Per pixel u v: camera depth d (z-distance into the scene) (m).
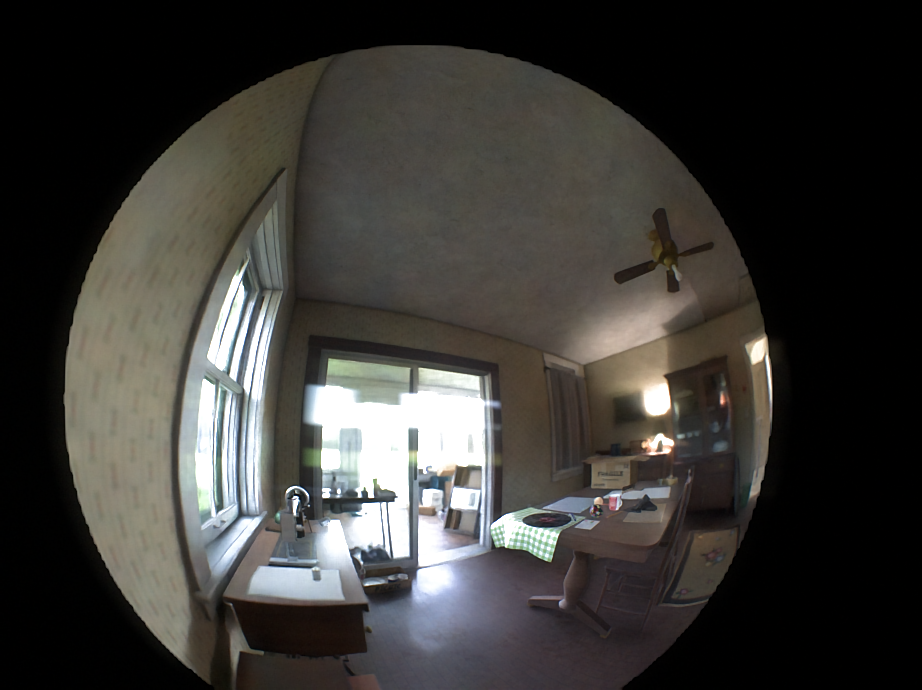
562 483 2.918
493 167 0.797
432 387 5.293
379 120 0.538
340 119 0.498
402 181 0.931
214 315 0.501
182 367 0.394
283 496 1.653
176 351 0.357
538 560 1.835
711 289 0.884
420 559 2.135
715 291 0.857
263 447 1.339
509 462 2.576
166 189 0.107
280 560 0.649
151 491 0.243
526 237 1.280
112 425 0.146
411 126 0.585
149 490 0.236
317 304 2.053
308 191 0.912
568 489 2.961
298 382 1.878
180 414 0.381
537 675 0.468
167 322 0.298
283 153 0.496
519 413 2.765
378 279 1.831
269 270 1.094
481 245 1.421
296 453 1.769
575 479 3.065
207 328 0.474
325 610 0.449
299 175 0.786
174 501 0.327
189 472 0.404
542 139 0.543
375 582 1.614
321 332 2.028
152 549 0.184
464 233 1.323
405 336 2.350
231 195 0.354
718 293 0.841
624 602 0.756
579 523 0.977
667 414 2.125
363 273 1.741
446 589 1.542
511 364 2.860
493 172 0.830
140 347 0.219
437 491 4.249
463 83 0.305
